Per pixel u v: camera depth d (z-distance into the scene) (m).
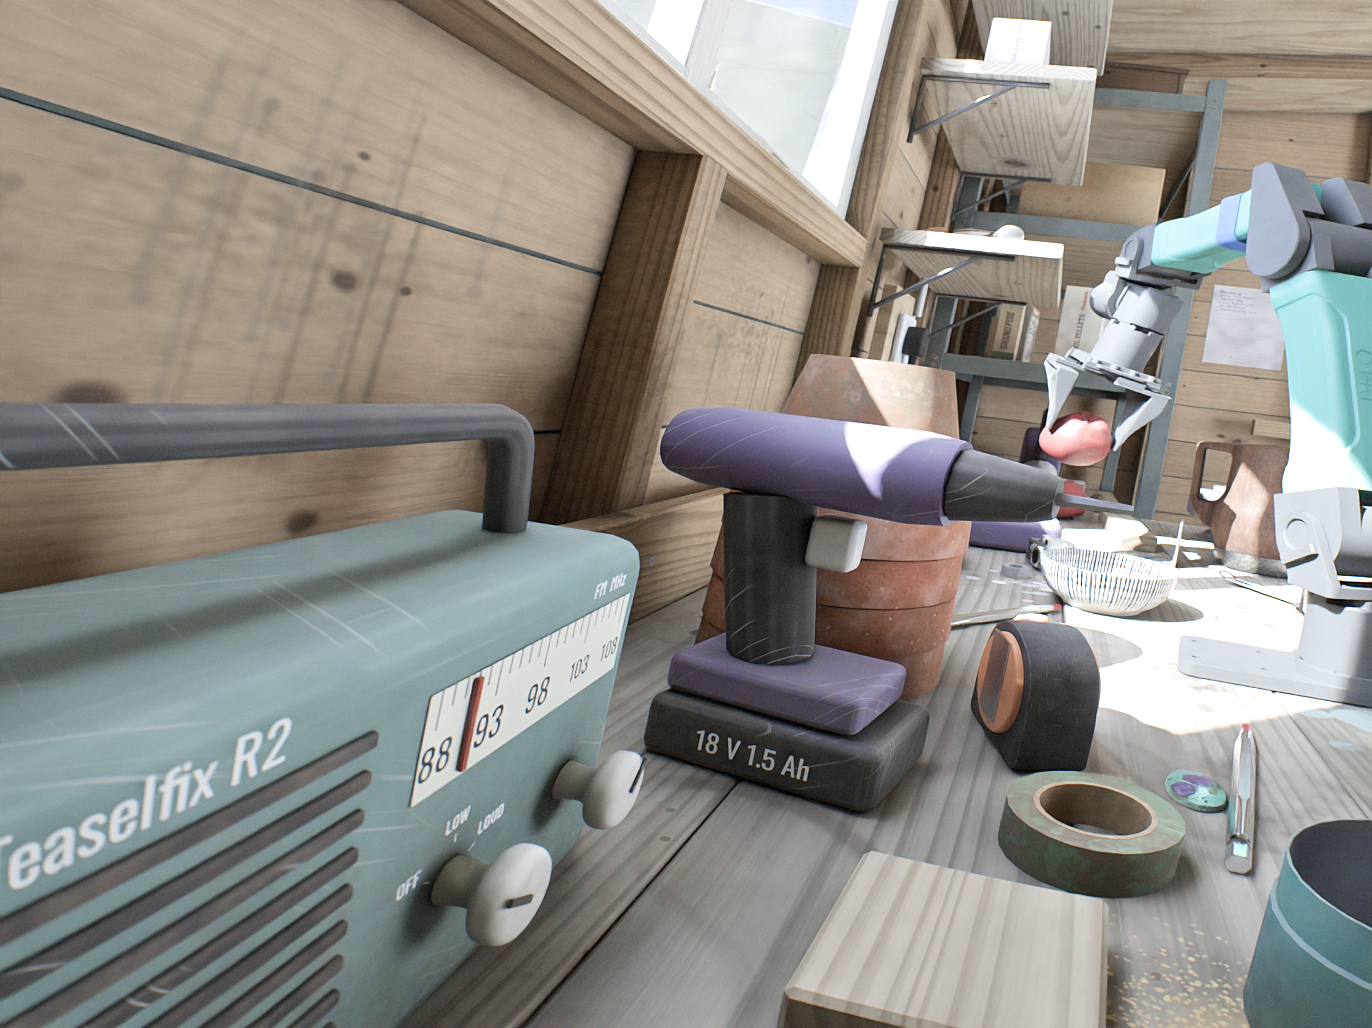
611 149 0.481
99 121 0.220
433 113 0.344
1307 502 0.529
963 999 0.173
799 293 0.869
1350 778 0.358
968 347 2.292
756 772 0.294
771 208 0.642
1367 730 0.423
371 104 0.312
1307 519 0.513
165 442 0.119
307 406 0.153
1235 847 0.273
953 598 0.436
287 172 0.282
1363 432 0.533
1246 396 2.208
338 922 0.127
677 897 0.221
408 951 0.149
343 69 0.295
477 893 0.151
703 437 0.338
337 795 0.124
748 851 0.250
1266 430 2.108
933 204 1.405
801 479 0.321
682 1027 0.169
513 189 0.405
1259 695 0.468
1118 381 0.840
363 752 0.129
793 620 0.323
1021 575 0.724
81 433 0.106
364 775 0.131
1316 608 0.498
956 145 1.279
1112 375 0.846
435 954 0.159
